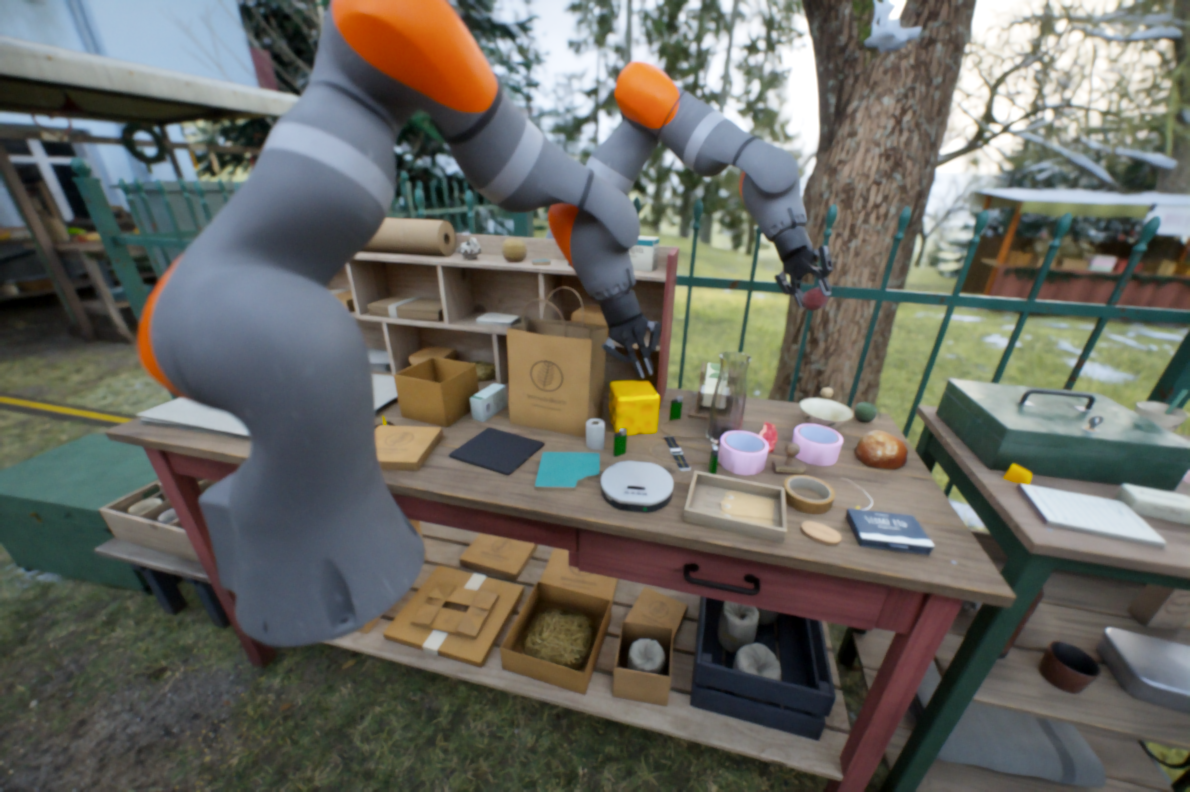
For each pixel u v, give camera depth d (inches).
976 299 51.20
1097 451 32.20
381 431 39.90
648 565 33.69
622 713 43.42
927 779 41.77
